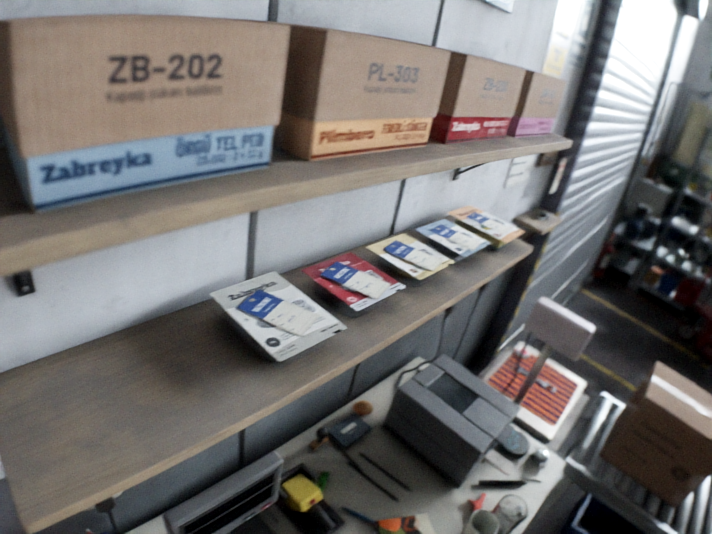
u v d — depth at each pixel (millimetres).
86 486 396
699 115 4838
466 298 1640
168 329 632
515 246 1070
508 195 1450
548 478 1089
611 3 1297
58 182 281
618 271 4424
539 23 1049
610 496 1326
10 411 450
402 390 1107
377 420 1231
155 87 295
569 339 1316
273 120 385
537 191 1678
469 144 645
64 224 270
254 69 345
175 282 648
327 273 752
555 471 1111
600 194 2595
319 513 903
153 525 857
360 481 1046
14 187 309
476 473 1096
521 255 1033
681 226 3521
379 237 986
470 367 2285
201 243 648
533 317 1402
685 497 1176
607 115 1911
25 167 259
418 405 1071
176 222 318
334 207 825
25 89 232
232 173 387
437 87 530
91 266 534
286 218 750
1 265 236
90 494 389
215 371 576
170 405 513
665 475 1235
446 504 1006
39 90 239
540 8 1016
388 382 1373
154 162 328
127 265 574
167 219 312
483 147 646
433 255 872
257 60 342
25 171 262
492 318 2100
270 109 377
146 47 275
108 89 272
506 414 1066
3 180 319
